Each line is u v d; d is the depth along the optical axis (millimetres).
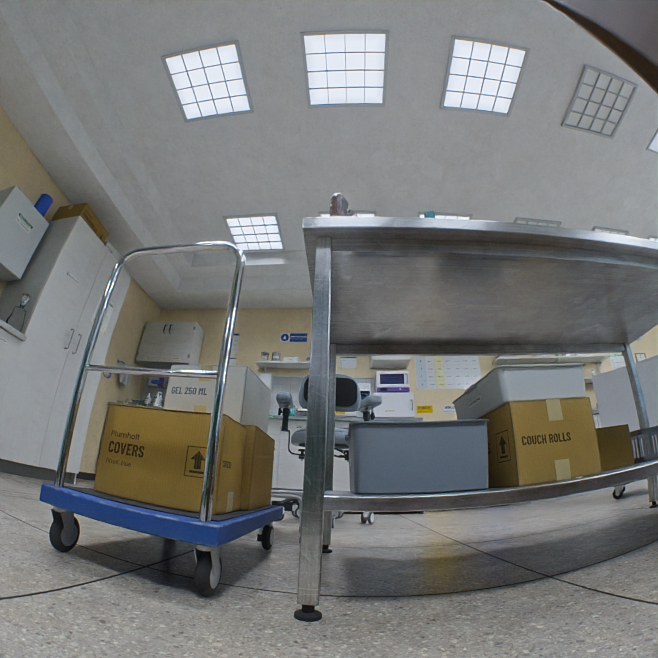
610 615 275
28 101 1678
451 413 3595
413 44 1796
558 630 298
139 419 800
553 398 771
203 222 3552
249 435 977
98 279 2547
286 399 2292
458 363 3860
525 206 3001
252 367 4071
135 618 371
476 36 1654
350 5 1593
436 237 828
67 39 1493
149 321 4291
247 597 565
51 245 2139
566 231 770
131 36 1701
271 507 1091
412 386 3789
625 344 1314
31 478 1716
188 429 780
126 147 2498
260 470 1029
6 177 1887
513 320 1195
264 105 2314
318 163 2820
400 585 674
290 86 2165
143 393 4008
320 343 718
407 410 3331
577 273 892
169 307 4536
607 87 1658
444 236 822
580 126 2061
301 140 2608
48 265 2037
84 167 2337
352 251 838
